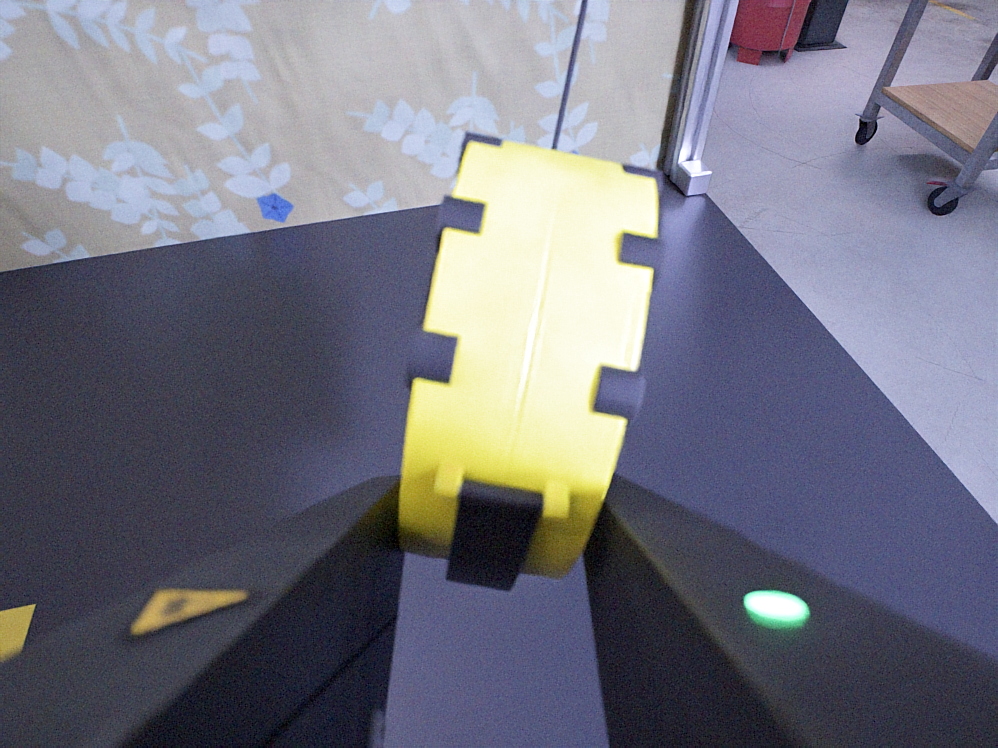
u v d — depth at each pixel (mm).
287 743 51
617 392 76
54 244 370
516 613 216
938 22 3353
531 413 78
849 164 2218
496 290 77
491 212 80
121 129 329
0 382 305
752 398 283
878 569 223
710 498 246
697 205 403
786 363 299
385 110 356
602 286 78
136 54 304
